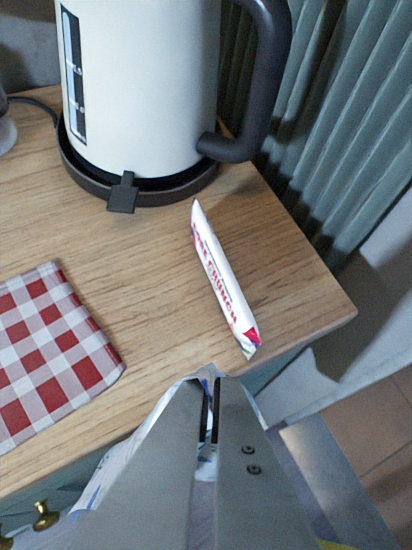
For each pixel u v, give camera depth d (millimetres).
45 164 412
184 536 71
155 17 265
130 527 72
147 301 354
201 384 136
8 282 342
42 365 312
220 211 414
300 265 395
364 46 314
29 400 299
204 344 342
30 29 429
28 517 586
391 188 346
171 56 290
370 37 308
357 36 307
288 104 408
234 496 82
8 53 438
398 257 403
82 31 280
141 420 306
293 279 386
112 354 325
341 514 970
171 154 365
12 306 331
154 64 291
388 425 1097
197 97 335
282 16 253
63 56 315
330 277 394
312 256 403
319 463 1020
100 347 325
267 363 357
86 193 401
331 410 1095
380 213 375
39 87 488
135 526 72
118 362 323
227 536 72
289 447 1033
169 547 68
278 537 72
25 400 299
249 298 370
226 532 72
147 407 311
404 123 308
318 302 378
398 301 425
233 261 387
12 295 336
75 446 291
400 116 302
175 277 369
